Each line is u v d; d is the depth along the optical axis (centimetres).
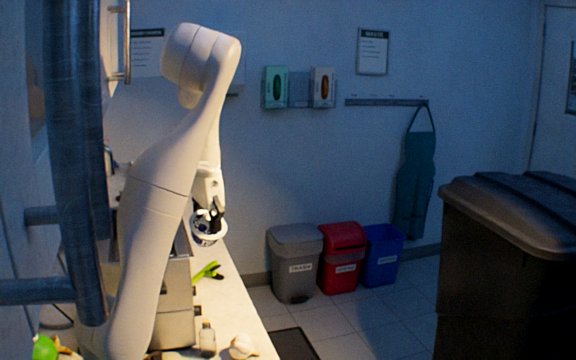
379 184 292.1
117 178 209.6
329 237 262.9
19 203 16.3
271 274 287.0
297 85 252.6
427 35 268.9
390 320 250.3
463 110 296.6
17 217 15.8
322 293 279.6
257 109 249.7
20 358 13.1
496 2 278.3
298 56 247.3
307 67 251.0
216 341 99.7
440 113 290.7
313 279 268.0
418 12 261.7
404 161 293.0
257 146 256.8
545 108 293.8
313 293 273.5
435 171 304.7
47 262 20.2
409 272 304.9
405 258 320.7
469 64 286.5
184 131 58.0
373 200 294.6
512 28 289.9
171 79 61.0
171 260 87.3
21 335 13.9
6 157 14.8
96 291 12.2
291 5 236.3
